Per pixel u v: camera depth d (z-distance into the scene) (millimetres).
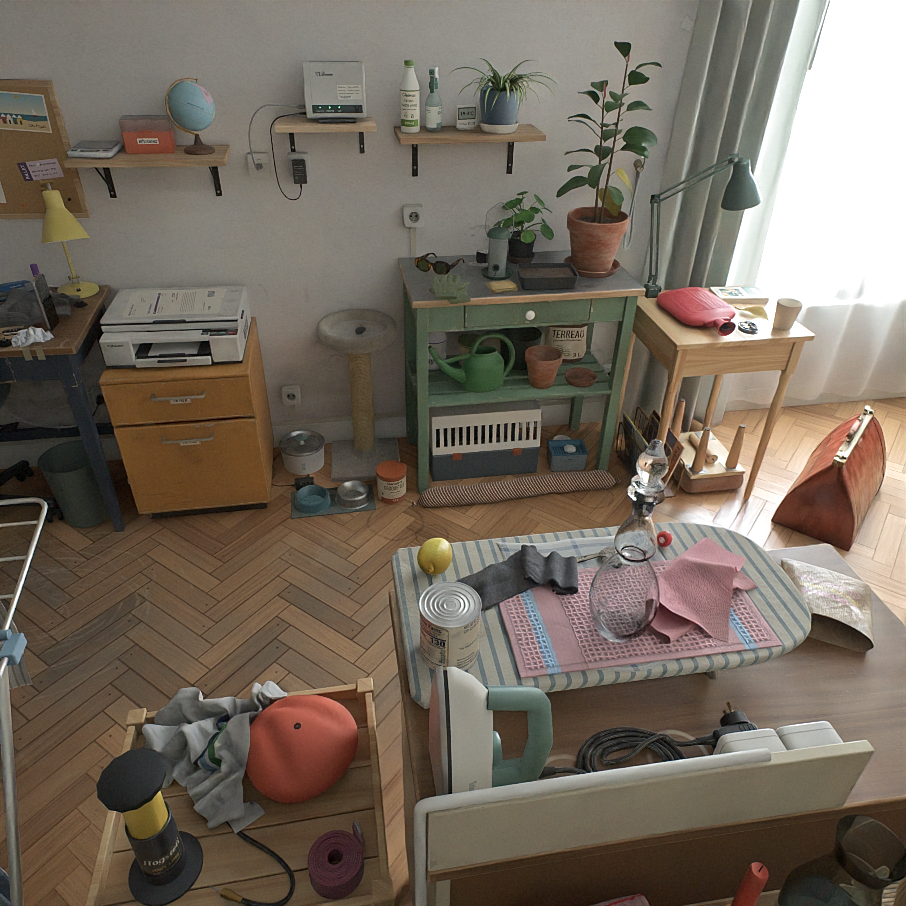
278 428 3003
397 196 2562
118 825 1149
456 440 2766
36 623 2235
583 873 909
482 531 2616
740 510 2741
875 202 2907
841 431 2761
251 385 2378
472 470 2858
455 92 2406
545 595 1060
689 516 2706
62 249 2481
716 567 1073
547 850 846
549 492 2786
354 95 2278
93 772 1836
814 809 896
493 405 2796
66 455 2607
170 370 2335
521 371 2793
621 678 950
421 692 921
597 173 2303
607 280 2504
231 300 2446
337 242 2618
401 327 2849
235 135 2370
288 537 2574
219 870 1097
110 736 1919
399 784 1814
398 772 1841
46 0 2104
